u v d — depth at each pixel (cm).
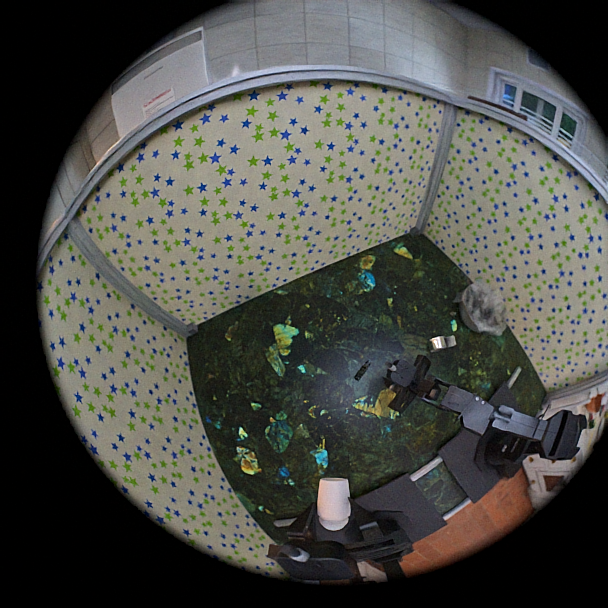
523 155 27.0
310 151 39.7
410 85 27.6
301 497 28.3
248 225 47.6
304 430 43.7
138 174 18.1
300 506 25.7
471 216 60.2
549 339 37.1
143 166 17.9
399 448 38.8
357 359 57.2
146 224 27.5
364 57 37.3
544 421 10.7
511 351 51.9
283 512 23.1
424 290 71.7
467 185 54.7
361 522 7.1
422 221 84.2
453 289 71.4
